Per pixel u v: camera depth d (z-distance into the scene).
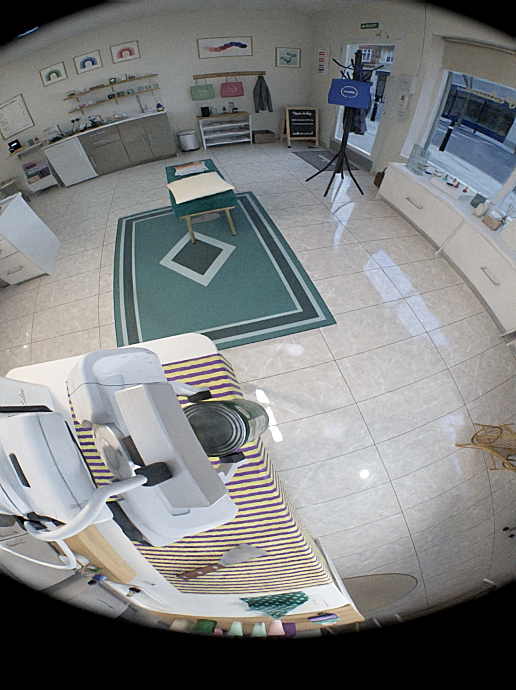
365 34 0.630
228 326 1.428
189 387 0.220
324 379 1.267
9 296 1.581
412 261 1.687
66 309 1.503
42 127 1.625
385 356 1.324
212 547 0.310
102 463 0.432
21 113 1.182
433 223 1.610
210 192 1.352
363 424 1.130
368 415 1.154
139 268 1.665
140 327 1.427
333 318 1.448
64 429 0.073
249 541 0.327
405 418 1.130
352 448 1.062
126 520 0.091
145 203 2.113
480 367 1.252
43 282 1.641
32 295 1.577
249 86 2.033
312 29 0.895
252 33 0.978
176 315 1.467
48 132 1.615
